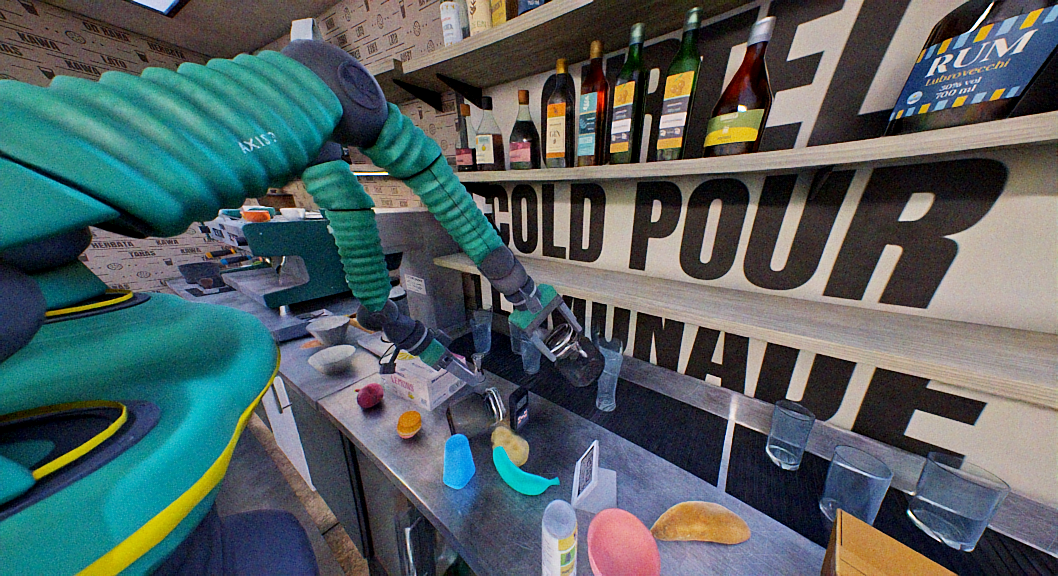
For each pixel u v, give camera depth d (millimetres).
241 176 270
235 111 262
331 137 356
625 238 962
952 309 645
